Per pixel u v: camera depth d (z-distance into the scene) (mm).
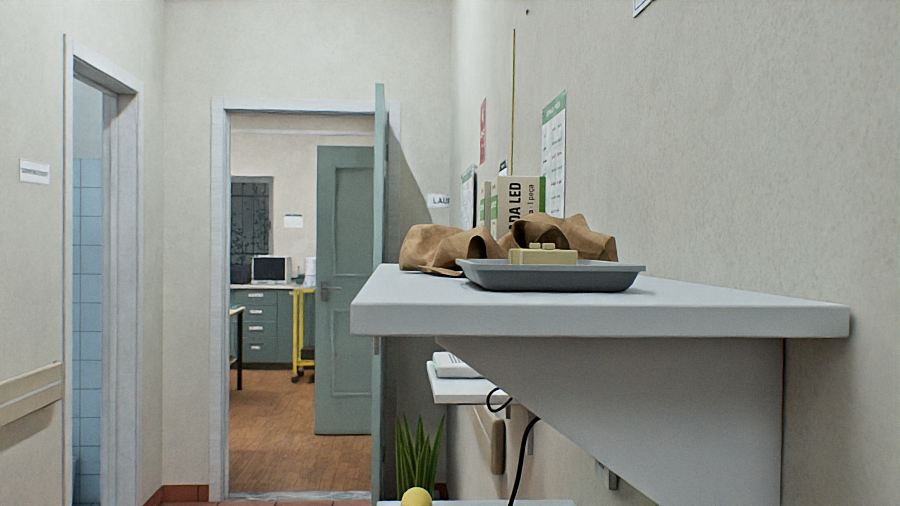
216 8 4155
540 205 955
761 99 604
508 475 1928
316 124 8974
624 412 555
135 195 3724
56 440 2876
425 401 4269
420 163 4241
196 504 4156
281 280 8483
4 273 2482
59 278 2887
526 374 550
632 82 939
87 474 4155
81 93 4120
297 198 8978
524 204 954
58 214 2873
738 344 559
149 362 3951
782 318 476
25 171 2610
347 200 5633
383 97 3388
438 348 4268
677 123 786
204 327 4186
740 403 560
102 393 3741
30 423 2670
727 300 508
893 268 441
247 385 7534
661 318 471
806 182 536
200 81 4157
